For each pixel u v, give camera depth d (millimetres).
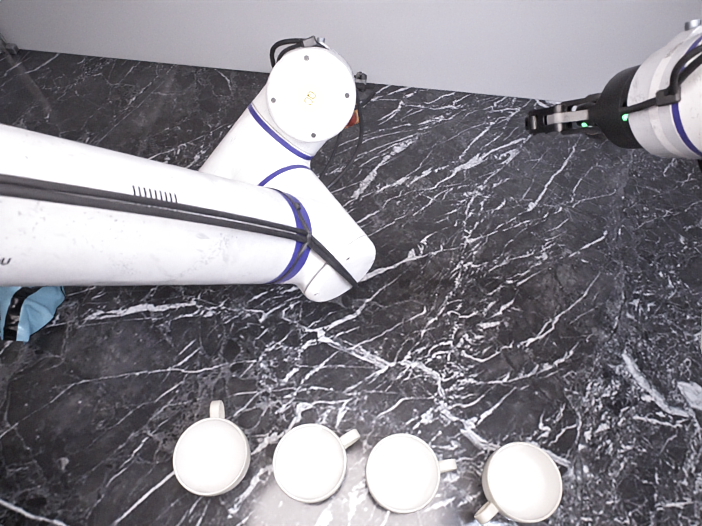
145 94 1178
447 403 871
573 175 1088
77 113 1150
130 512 791
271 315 939
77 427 846
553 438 847
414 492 797
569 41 1041
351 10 1038
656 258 1001
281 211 483
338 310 944
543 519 721
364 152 1109
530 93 1171
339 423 854
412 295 960
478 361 904
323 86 551
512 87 1162
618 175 1089
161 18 1110
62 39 1196
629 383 890
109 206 283
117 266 346
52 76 1200
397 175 1083
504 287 969
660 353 914
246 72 1212
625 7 963
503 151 1115
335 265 540
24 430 843
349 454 832
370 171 1087
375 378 888
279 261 486
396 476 810
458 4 998
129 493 803
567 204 1055
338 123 568
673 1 941
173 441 838
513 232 1023
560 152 1115
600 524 791
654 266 993
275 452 756
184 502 798
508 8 993
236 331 924
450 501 803
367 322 935
